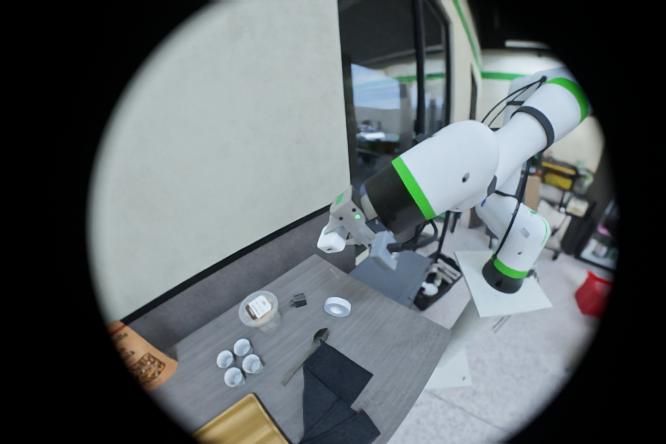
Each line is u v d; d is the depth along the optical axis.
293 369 0.332
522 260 0.360
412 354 0.357
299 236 0.715
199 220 0.403
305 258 0.777
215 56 0.273
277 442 0.188
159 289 0.335
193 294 0.422
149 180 0.271
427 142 0.205
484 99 4.380
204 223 0.417
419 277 0.785
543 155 3.827
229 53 0.293
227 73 0.318
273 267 0.655
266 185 0.542
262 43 0.338
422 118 1.409
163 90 0.223
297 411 0.252
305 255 0.772
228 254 0.501
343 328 0.439
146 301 0.303
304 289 0.566
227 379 0.276
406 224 0.235
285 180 0.591
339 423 0.225
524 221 0.346
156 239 0.315
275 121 0.485
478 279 0.488
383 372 0.328
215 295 0.486
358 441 0.194
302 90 0.505
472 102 3.502
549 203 1.457
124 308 0.249
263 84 0.405
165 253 0.340
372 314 0.473
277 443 0.186
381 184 0.227
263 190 0.539
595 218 1.064
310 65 0.482
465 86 2.321
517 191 1.285
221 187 0.430
